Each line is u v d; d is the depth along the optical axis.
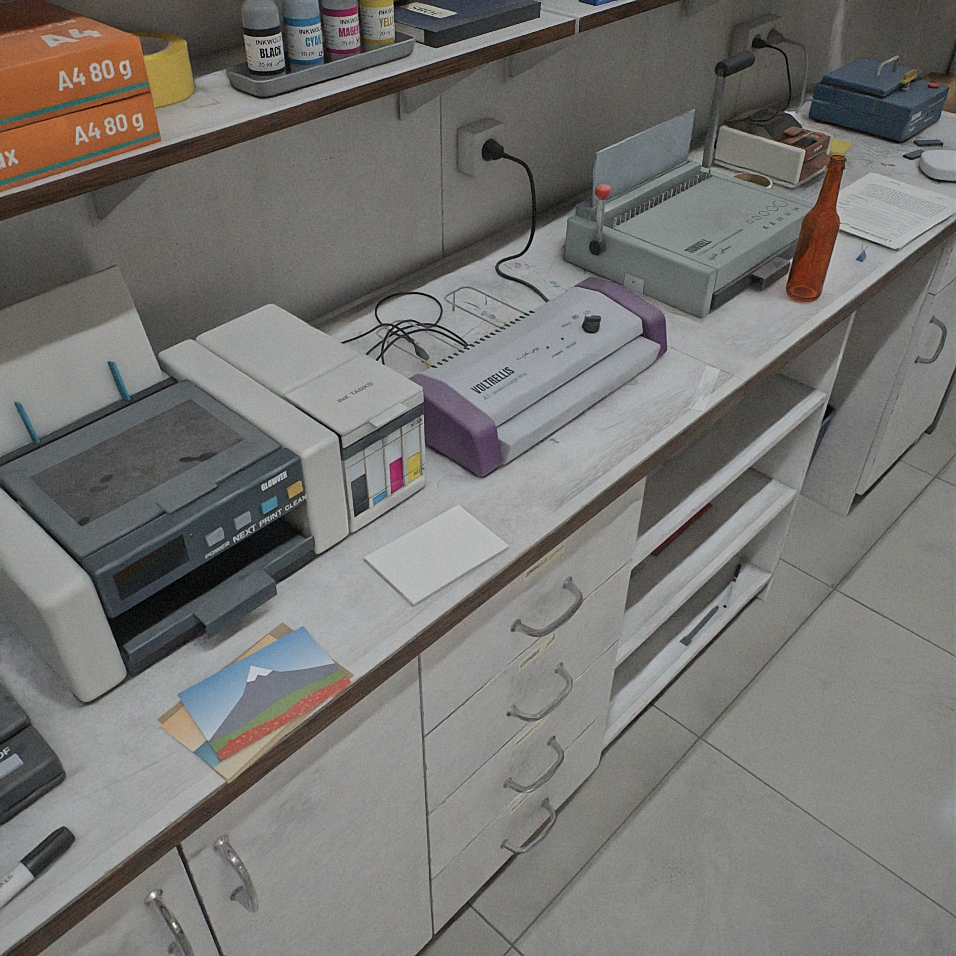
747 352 1.494
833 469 2.480
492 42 1.251
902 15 2.740
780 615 2.262
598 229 1.614
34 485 0.989
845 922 1.703
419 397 1.134
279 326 1.233
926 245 1.793
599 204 1.587
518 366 1.315
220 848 0.971
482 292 1.554
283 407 1.097
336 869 1.208
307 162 1.417
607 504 1.260
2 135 0.858
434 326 1.549
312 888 1.183
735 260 1.560
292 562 1.107
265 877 1.083
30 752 0.883
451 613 1.081
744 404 1.864
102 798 0.895
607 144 1.960
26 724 0.897
